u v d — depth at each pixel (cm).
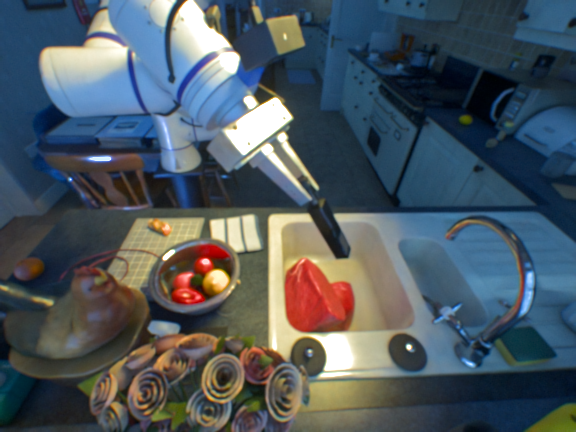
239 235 80.9
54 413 47.3
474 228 88.9
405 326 66.9
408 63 278.6
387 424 44.4
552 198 103.1
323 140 341.2
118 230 82.6
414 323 61.6
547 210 97.1
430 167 180.2
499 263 77.3
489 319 62.9
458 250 79.6
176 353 29.8
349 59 360.3
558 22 123.0
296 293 64.3
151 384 28.4
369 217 89.9
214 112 31.6
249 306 64.3
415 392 51.5
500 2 189.6
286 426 29.7
